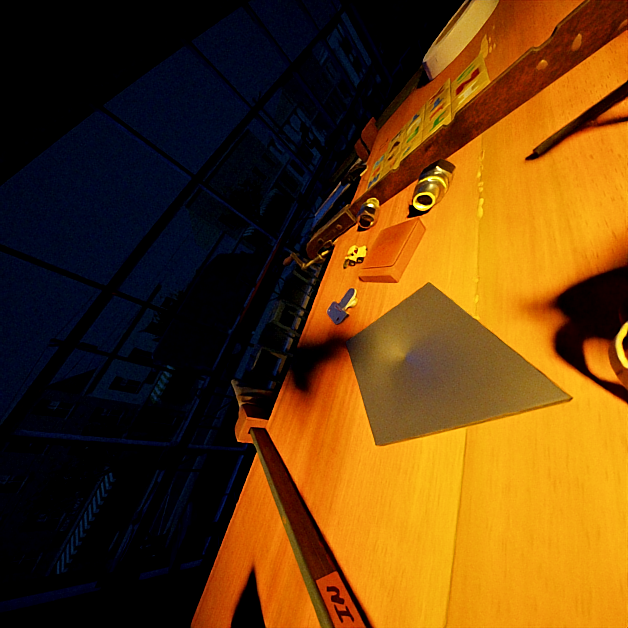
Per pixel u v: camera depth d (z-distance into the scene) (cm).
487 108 21.6
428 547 11.3
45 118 135.1
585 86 15.5
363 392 19.4
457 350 13.9
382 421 16.2
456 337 14.3
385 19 422.4
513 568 8.6
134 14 168.2
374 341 21.4
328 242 54.5
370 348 21.4
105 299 151.2
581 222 12.1
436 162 22.6
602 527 7.3
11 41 125.0
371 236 36.7
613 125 12.8
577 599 7.1
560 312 11.2
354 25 432.2
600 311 9.9
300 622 15.2
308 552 15.5
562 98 16.8
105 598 117.1
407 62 449.9
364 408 20.3
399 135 47.6
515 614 8.0
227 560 27.5
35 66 131.6
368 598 12.5
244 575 23.2
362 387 19.8
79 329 141.4
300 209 239.0
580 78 16.1
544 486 9.0
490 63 29.0
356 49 399.4
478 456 11.5
